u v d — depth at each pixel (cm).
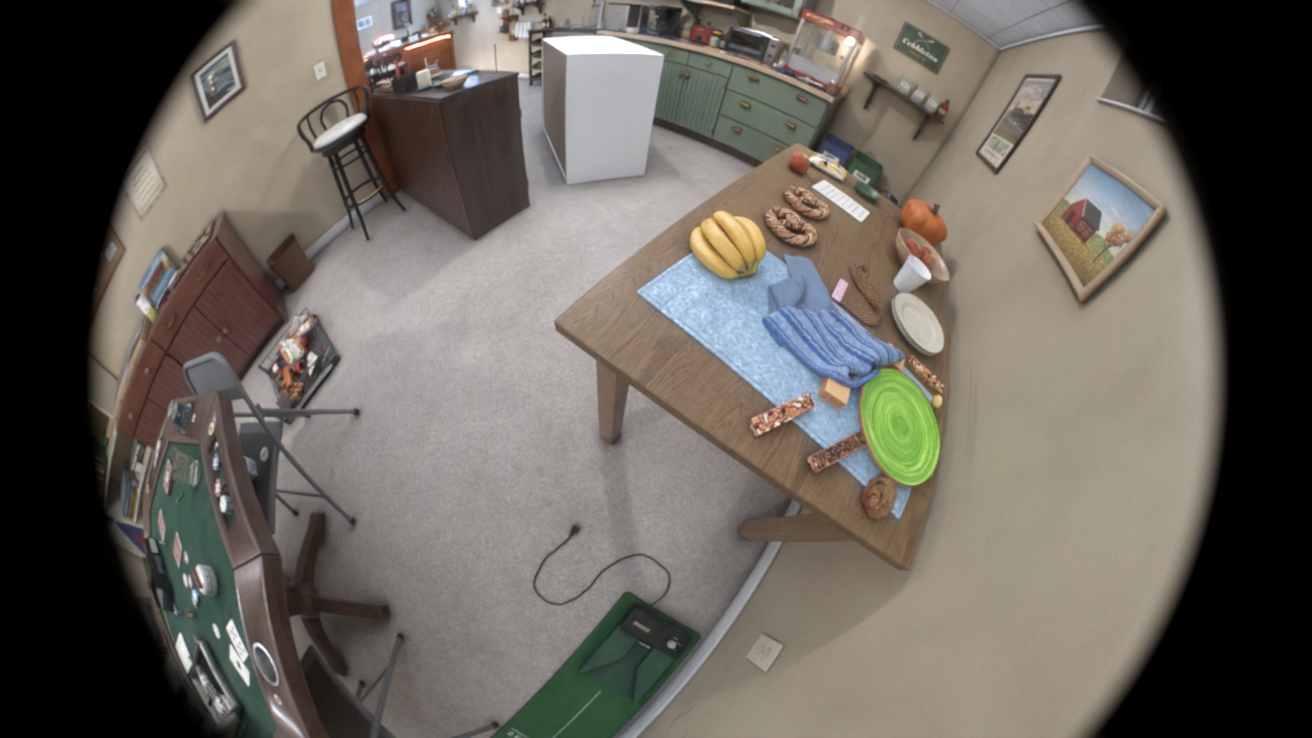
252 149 47.9
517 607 88.2
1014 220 54.7
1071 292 28.6
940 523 45.3
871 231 87.4
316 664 29.6
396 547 87.1
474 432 113.4
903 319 66.1
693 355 54.3
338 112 88.7
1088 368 21.8
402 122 104.7
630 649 86.0
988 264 66.6
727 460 124.3
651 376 51.4
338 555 77.3
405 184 160.8
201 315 47.7
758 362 55.2
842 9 112.2
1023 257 48.4
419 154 120.4
